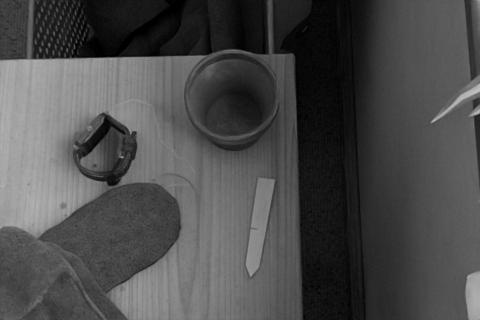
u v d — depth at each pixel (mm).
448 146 892
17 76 1048
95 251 984
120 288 984
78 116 1034
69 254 975
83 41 1801
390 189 1286
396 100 1216
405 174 1154
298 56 1844
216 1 1625
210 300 979
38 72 1049
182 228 999
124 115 1033
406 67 1131
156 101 1037
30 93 1042
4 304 955
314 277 1732
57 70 1049
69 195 1011
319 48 1848
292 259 988
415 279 1094
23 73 1049
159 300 980
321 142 1798
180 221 1001
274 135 1024
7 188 1015
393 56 1235
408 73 1117
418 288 1075
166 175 1015
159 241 987
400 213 1200
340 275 1732
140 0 1693
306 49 1848
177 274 987
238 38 1648
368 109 1520
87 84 1044
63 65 1050
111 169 1018
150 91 1040
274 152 1019
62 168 1019
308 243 1748
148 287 984
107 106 1036
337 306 1717
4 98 1041
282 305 976
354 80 1727
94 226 993
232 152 1020
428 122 993
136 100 1037
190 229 999
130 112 1034
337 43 1833
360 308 1621
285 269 986
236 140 947
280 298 978
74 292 952
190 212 1004
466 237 822
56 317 966
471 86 548
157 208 996
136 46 1681
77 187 1013
